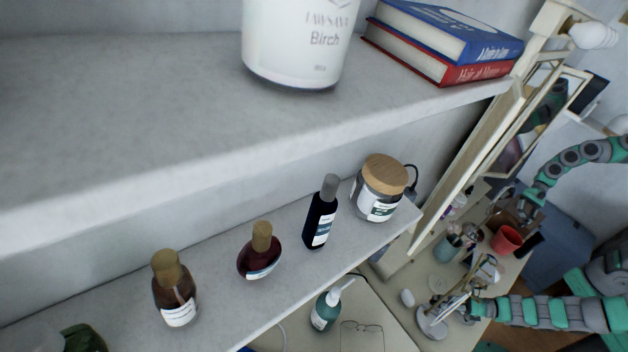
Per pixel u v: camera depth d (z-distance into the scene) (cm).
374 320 76.9
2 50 14.0
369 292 82.9
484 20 53.5
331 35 15.8
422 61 26.8
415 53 27.2
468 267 109.2
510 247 112.6
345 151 50.4
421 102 22.3
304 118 16.1
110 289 31.8
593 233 201.5
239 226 42.8
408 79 25.4
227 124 13.9
